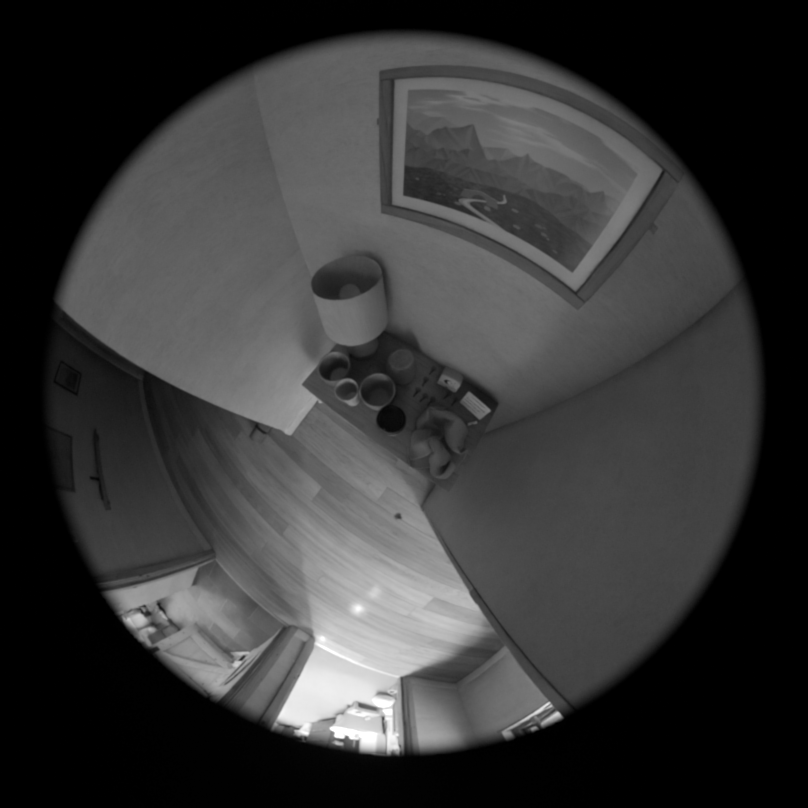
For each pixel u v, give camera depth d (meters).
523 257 0.277
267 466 1.344
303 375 1.228
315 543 1.173
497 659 0.624
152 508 0.660
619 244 0.129
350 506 1.294
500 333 0.491
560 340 0.375
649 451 0.148
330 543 1.184
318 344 1.189
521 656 0.083
